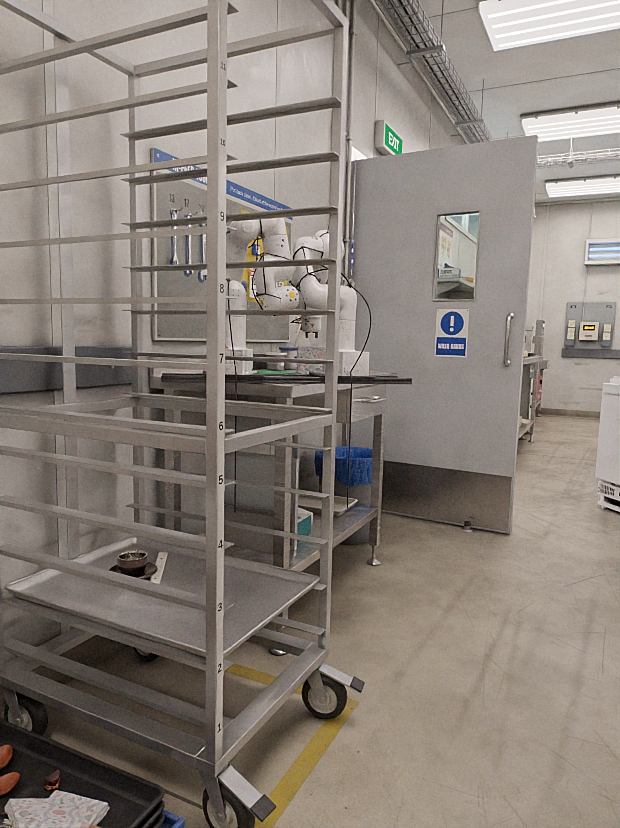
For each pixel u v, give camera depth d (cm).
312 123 293.4
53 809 98.9
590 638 209.7
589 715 165.9
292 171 279.3
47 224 161.3
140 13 185.7
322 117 302.6
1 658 147.2
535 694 175.2
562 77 444.8
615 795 136.5
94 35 170.5
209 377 108.2
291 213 152.5
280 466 186.3
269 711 135.3
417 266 331.2
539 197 809.0
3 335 152.1
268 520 208.4
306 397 231.9
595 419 835.2
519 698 173.1
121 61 166.2
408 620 219.8
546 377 860.1
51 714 160.5
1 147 147.6
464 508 330.9
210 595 113.2
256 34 243.8
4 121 147.8
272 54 255.8
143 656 187.1
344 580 254.9
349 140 330.7
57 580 157.3
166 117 199.8
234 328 181.5
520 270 304.4
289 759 145.6
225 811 119.2
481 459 323.7
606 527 339.0
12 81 148.9
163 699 127.8
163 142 199.5
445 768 143.8
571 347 840.1
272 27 254.2
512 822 128.1
